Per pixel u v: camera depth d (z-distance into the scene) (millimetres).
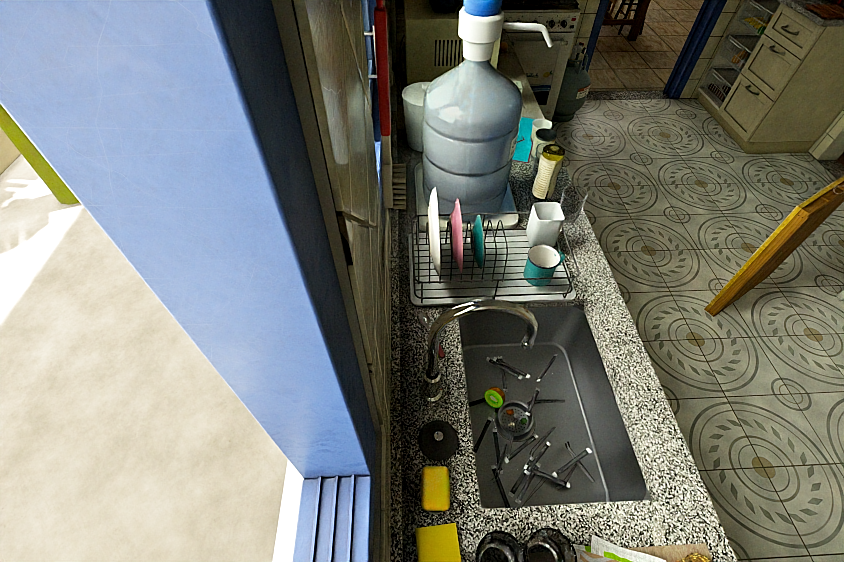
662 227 2583
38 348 2030
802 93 2737
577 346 1173
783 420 1820
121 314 2160
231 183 191
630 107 3501
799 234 1830
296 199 230
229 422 1810
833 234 2558
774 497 1626
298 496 607
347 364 392
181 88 157
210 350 301
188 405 1857
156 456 1719
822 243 2508
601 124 3328
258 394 360
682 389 1906
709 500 810
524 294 1088
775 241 1769
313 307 268
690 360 2001
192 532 1550
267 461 1710
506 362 1220
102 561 1491
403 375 971
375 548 567
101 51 145
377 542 572
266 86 186
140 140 172
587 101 3557
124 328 2106
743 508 1600
